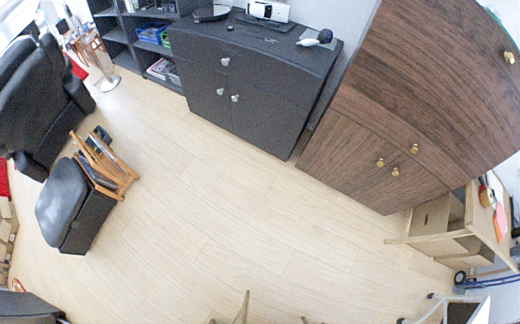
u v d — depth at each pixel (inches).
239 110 38.64
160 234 38.04
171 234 38.48
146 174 44.35
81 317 20.59
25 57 13.90
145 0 32.94
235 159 49.05
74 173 26.91
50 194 23.51
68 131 42.44
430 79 14.05
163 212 40.58
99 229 33.57
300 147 52.66
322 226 42.97
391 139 23.94
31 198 31.65
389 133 23.40
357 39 27.73
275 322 31.27
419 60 13.46
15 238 20.79
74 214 24.51
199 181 45.31
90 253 31.47
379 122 23.11
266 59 24.77
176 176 45.18
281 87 27.87
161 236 37.86
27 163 25.18
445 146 18.24
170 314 29.20
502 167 20.08
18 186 30.90
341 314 32.38
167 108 54.86
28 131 23.70
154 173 44.78
